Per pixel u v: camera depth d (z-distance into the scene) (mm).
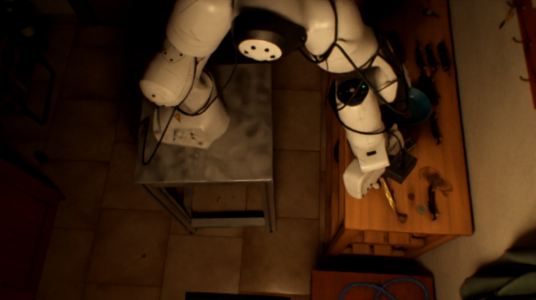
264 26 640
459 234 1097
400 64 927
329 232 1818
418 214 1114
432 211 1098
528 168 886
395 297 1354
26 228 1673
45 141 2094
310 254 1871
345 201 1133
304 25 686
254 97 1299
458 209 1117
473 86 1171
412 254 1497
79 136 2100
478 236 1100
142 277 1851
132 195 1985
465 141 1208
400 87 960
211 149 1241
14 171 1573
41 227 1775
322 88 2168
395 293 1358
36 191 1718
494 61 1056
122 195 1986
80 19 2287
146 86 898
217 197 1973
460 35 1279
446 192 1134
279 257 1869
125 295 1825
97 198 1983
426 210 1118
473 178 1145
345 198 1136
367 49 799
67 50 2284
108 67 2241
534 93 844
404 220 1090
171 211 1523
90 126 2118
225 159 1229
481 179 1098
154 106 1296
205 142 1238
